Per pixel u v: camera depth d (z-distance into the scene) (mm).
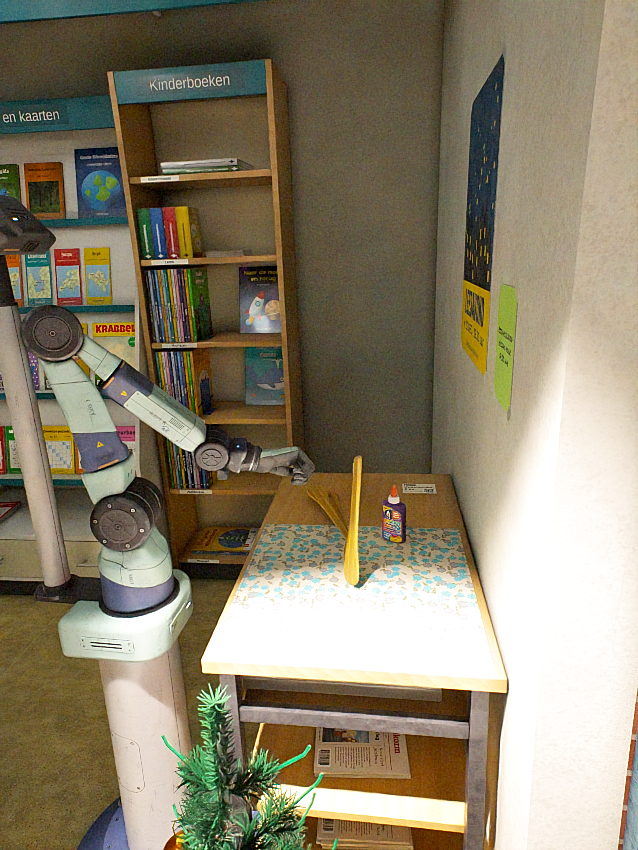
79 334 1015
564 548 724
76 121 2250
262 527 1523
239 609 1181
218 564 2625
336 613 1154
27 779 1701
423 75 2188
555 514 712
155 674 1186
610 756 807
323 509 1612
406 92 2212
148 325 2301
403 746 1305
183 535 2688
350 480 1802
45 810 1606
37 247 1053
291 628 1115
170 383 2379
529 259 824
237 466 1188
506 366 972
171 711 1236
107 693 1204
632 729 790
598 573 728
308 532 1484
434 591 1212
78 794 1645
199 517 2884
